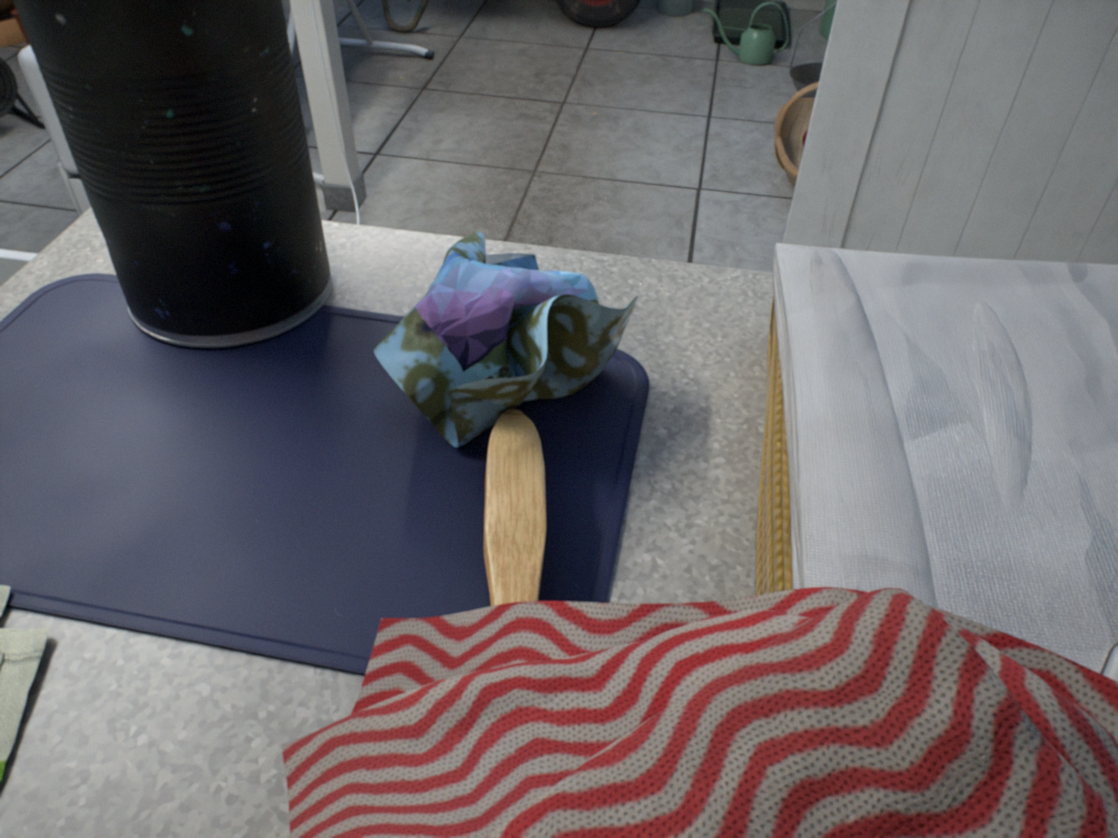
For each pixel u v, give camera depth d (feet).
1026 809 0.549
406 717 0.784
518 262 1.380
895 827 0.566
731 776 0.591
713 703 0.635
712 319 1.464
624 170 7.992
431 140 8.335
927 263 1.225
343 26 10.375
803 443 0.932
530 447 1.100
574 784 0.615
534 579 0.970
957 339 1.085
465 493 1.163
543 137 8.410
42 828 0.848
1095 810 0.542
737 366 1.376
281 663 0.981
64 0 1.030
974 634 0.662
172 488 1.158
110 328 1.399
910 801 0.570
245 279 1.307
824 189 5.343
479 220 7.287
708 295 1.513
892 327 1.100
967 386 1.014
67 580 1.049
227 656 0.986
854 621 0.638
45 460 1.189
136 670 0.971
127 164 1.164
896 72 4.818
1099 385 1.026
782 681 0.629
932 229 5.365
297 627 1.009
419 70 9.510
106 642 0.996
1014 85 4.712
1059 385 1.023
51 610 1.018
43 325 1.401
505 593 0.954
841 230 5.494
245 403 1.280
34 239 6.931
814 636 0.645
